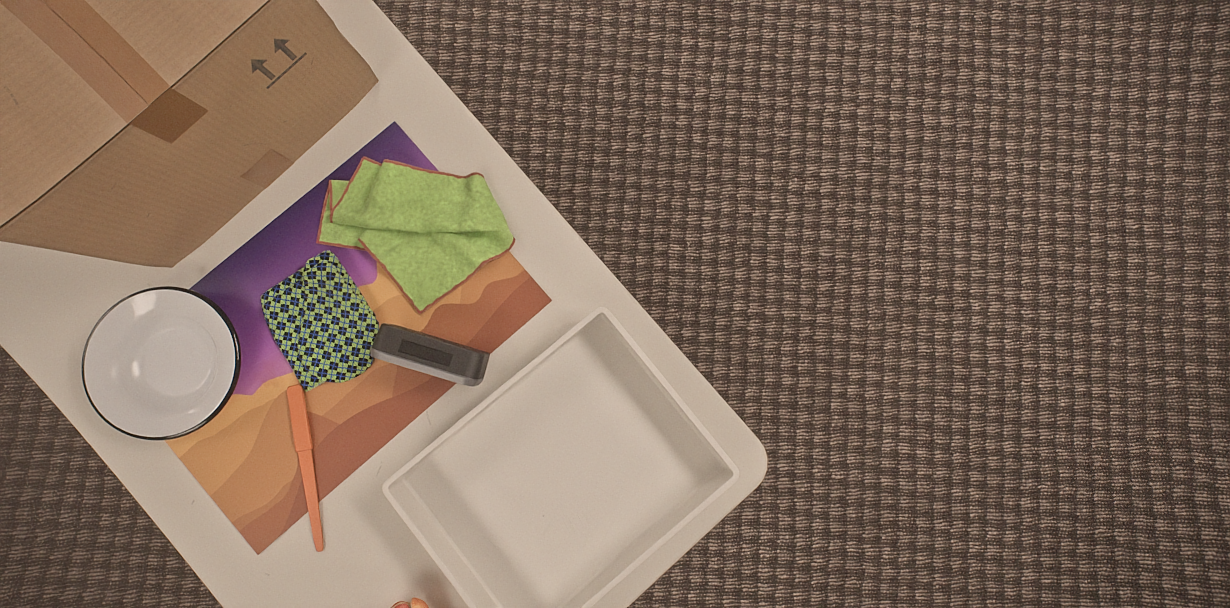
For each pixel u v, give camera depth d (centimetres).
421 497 83.8
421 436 84.8
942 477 156.8
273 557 83.6
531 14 166.4
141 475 84.5
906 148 163.4
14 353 85.8
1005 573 155.1
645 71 165.2
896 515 156.1
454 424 79.1
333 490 84.3
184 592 154.8
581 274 86.6
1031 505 156.3
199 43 63.3
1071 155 163.2
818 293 160.5
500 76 165.1
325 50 75.3
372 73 85.6
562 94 164.7
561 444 84.3
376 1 166.6
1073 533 155.8
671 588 154.8
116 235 73.2
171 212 77.0
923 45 165.6
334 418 84.8
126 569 155.3
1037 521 156.0
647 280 160.8
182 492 84.3
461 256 85.6
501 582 82.9
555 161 163.3
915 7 166.4
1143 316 160.0
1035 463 157.1
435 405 85.2
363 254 86.5
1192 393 158.5
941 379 158.7
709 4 166.6
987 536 155.7
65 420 158.1
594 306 86.2
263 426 84.7
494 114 164.3
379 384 85.1
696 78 165.0
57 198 63.6
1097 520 156.1
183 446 84.5
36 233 65.1
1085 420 157.9
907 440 157.6
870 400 158.3
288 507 83.9
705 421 85.0
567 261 86.7
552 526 83.5
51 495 156.7
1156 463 157.2
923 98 164.5
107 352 82.9
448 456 84.2
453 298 86.0
